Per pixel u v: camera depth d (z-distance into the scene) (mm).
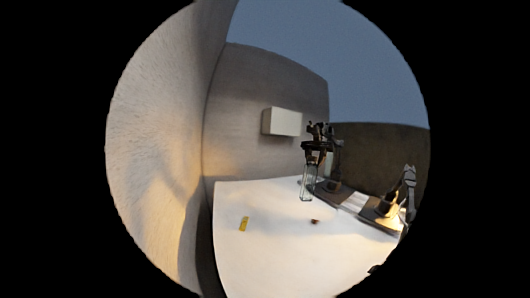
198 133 931
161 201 204
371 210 336
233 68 1123
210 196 1208
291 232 384
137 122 102
